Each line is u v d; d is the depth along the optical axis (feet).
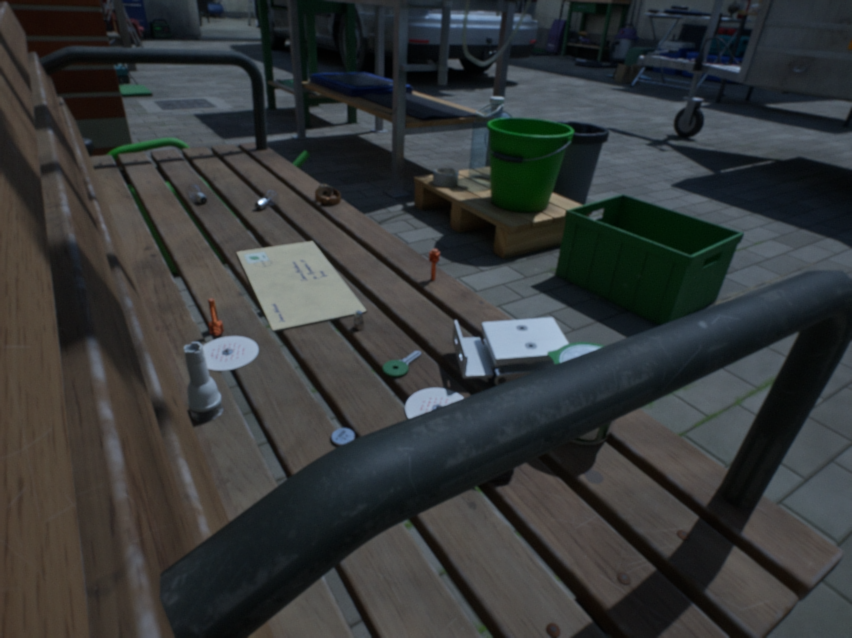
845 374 4.323
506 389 0.598
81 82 5.158
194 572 0.443
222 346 1.816
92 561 0.446
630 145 11.060
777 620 1.098
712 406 3.892
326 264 2.384
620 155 10.280
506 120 6.255
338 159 9.081
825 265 6.201
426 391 1.660
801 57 8.063
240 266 2.348
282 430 1.493
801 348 1.137
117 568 0.437
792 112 15.848
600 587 1.136
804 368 1.137
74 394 0.622
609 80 20.423
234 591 0.435
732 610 1.107
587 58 28.181
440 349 1.872
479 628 2.439
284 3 10.743
